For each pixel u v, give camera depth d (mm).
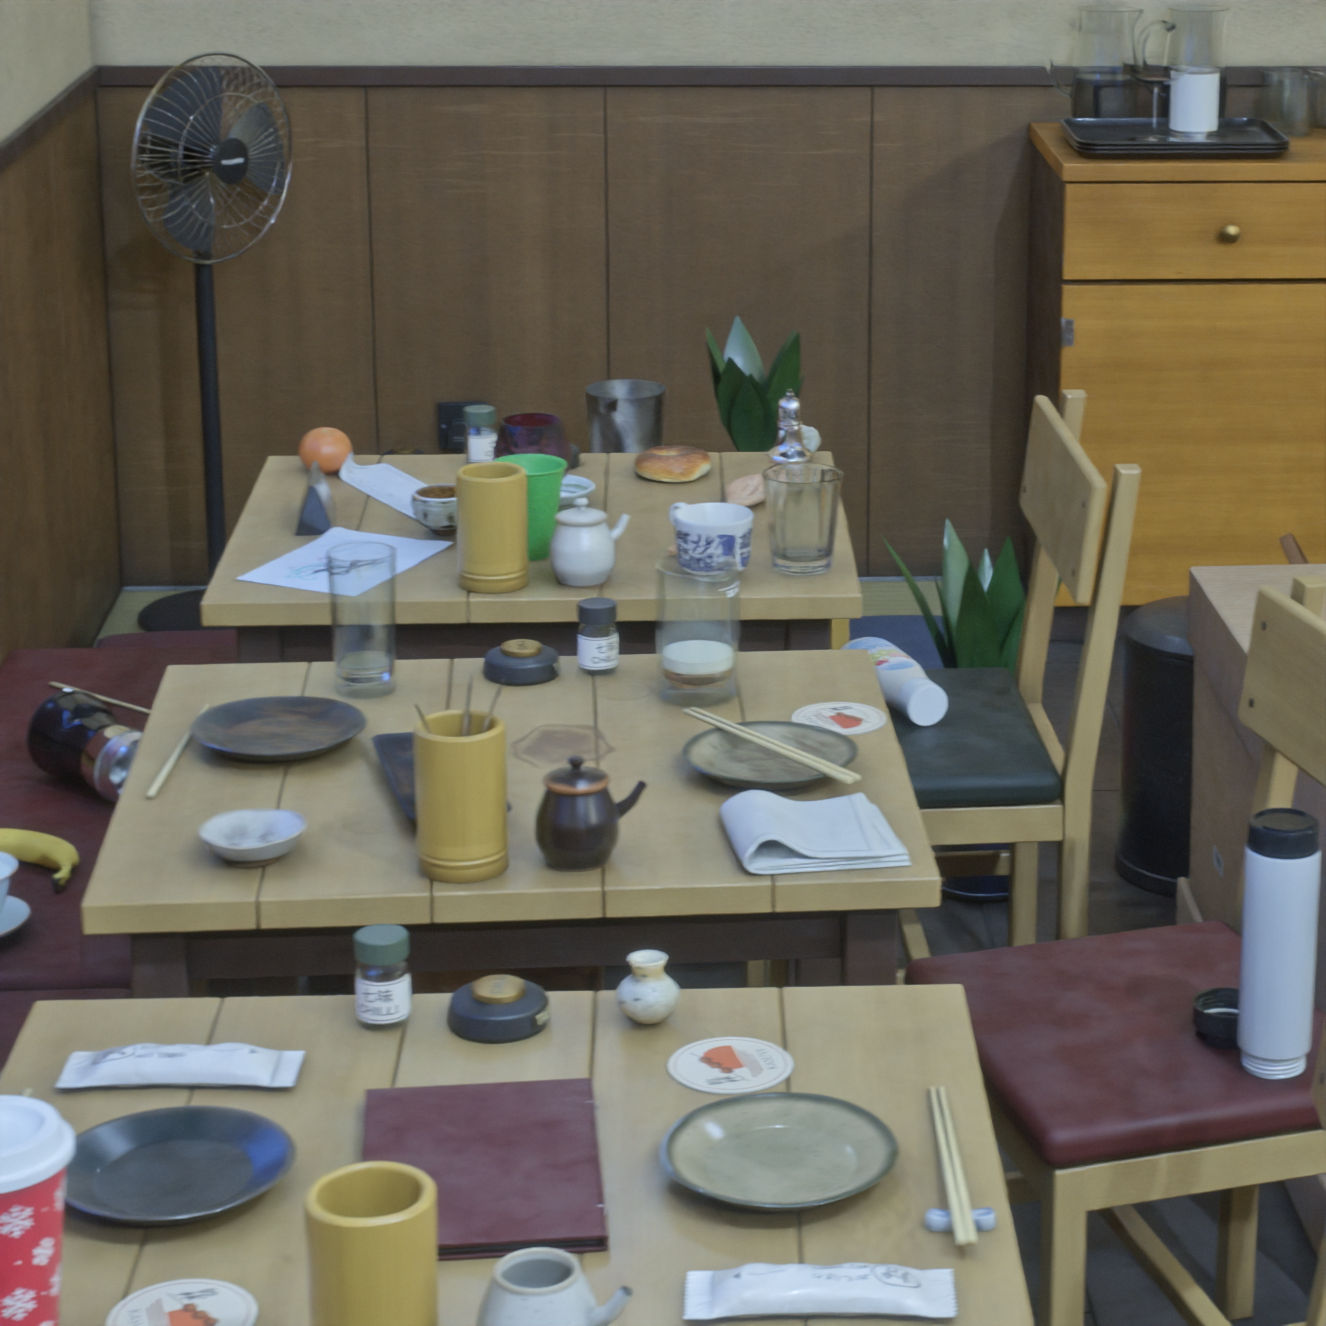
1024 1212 3461
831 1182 2056
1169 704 4260
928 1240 2003
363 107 5451
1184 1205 3481
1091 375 5220
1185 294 5197
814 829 2649
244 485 5611
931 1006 2342
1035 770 3546
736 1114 2134
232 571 3388
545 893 2550
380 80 5430
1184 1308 2908
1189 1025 2903
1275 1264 3358
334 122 5454
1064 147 5281
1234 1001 2901
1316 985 3371
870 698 3012
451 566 3415
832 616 3337
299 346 5553
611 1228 2013
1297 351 5239
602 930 2607
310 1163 2093
